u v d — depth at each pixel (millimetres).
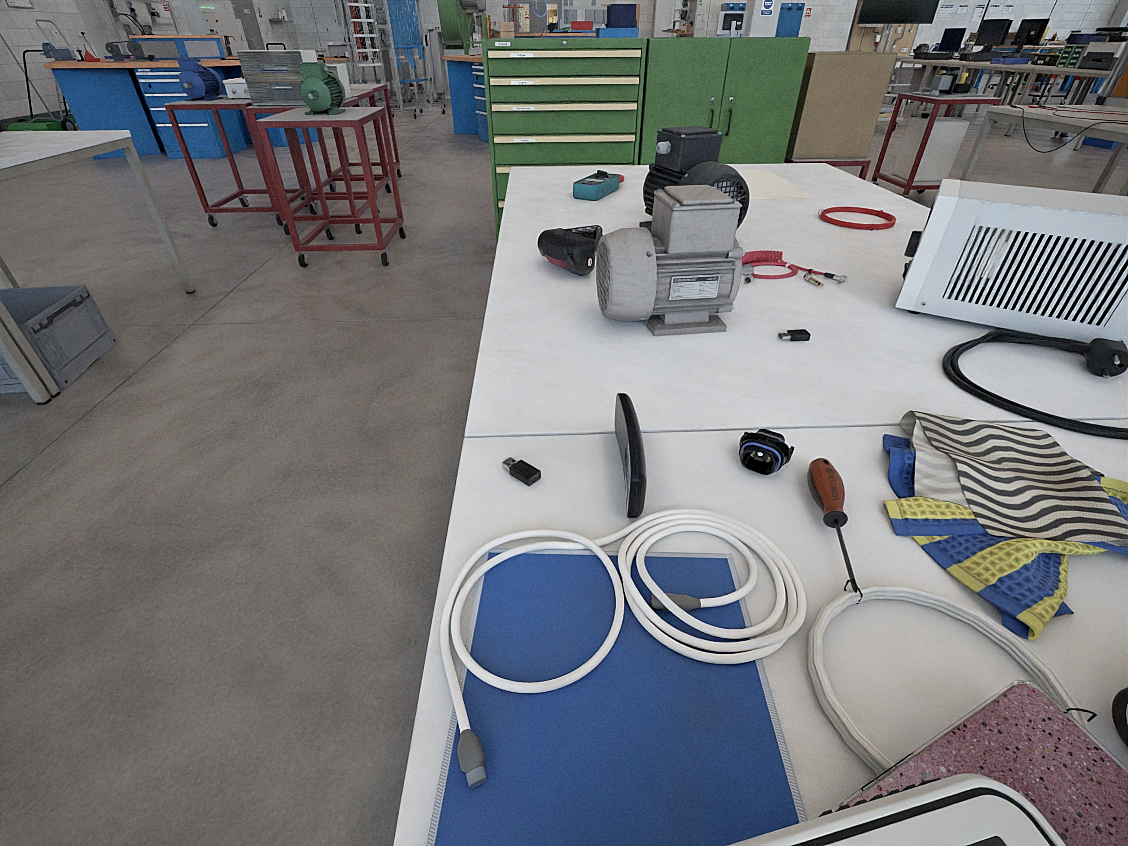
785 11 16122
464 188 4717
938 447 498
